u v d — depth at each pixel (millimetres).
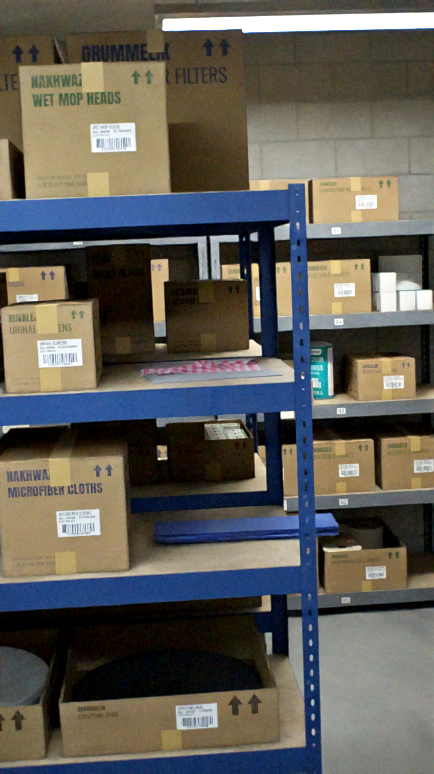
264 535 2645
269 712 2481
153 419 3187
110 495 2395
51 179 2297
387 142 5508
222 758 2456
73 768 2433
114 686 2732
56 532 2396
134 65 2278
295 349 2341
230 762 2459
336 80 5448
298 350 2341
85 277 5488
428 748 3714
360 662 4536
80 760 2441
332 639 4824
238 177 2953
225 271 4913
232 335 3210
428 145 5525
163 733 2465
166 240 4843
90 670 2977
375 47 5440
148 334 3258
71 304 2335
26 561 2401
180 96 2914
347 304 4970
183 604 3137
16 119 2896
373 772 3559
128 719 2455
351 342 5631
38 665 2770
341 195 4888
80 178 2301
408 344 5655
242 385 2345
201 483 3197
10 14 4706
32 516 2388
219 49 2904
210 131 2932
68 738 2449
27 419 2321
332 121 5474
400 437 5117
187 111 2921
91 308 2338
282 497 2986
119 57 2889
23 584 2369
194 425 3605
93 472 2385
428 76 5478
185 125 2925
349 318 4949
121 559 2416
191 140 2931
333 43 5422
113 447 2498
